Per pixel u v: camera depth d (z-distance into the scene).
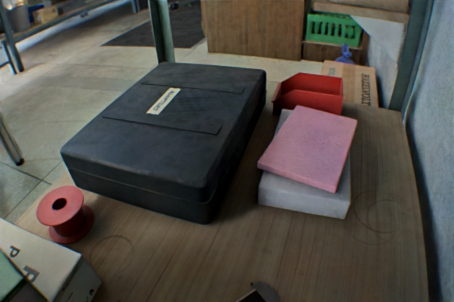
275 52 1.591
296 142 0.417
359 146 0.475
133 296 0.292
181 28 2.253
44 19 1.986
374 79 0.928
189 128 0.403
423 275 0.280
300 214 0.372
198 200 0.335
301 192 0.356
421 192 0.413
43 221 0.325
